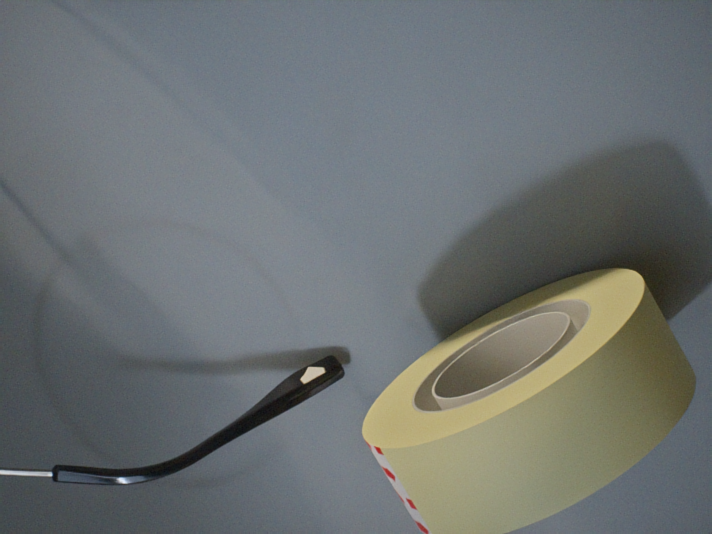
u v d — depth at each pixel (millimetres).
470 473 252
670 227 287
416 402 277
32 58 305
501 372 288
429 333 306
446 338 299
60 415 333
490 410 251
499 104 286
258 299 312
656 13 274
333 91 293
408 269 302
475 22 282
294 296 310
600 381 249
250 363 318
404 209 298
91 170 311
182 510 334
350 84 292
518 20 280
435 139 292
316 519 327
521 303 294
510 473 250
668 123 280
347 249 304
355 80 291
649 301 263
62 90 306
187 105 301
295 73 294
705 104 277
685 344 294
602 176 287
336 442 320
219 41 295
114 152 308
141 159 307
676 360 263
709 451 301
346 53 290
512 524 253
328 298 308
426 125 291
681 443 302
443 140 291
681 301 291
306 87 294
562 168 288
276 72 294
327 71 292
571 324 269
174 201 309
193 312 317
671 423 256
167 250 313
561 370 250
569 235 292
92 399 330
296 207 303
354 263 304
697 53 275
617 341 252
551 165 288
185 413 326
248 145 301
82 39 301
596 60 279
